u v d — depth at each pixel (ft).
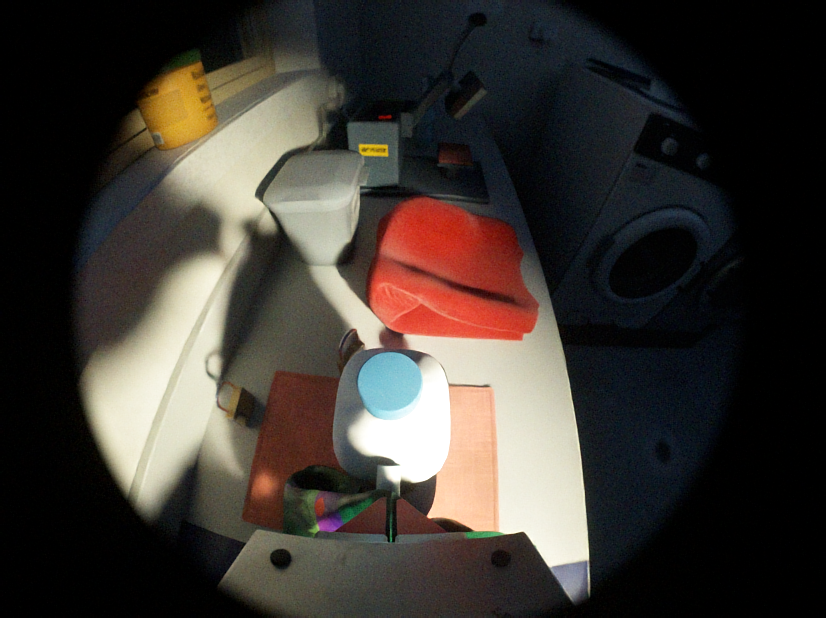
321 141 2.513
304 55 1.998
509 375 1.483
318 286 1.802
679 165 1.975
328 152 1.749
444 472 1.175
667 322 4.120
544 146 4.059
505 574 0.190
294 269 1.885
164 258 0.986
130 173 0.920
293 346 1.541
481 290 1.750
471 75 1.828
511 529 1.021
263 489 1.073
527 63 3.299
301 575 0.183
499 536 0.247
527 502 1.091
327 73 2.298
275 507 1.031
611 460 3.664
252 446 1.197
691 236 2.507
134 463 0.783
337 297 1.755
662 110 1.641
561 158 3.507
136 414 0.832
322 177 1.523
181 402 1.048
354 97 3.480
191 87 0.905
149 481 0.793
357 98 3.504
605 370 4.645
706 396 4.202
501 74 3.507
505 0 2.615
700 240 2.470
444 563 0.212
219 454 1.150
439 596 0.171
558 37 2.890
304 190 1.448
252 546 0.207
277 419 1.280
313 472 0.873
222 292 1.366
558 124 3.500
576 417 4.137
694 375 4.510
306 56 2.007
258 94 1.561
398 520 0.345
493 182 2.675
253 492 1.058
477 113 4.084
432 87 1.882
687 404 4.137
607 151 2.429
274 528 0.974
